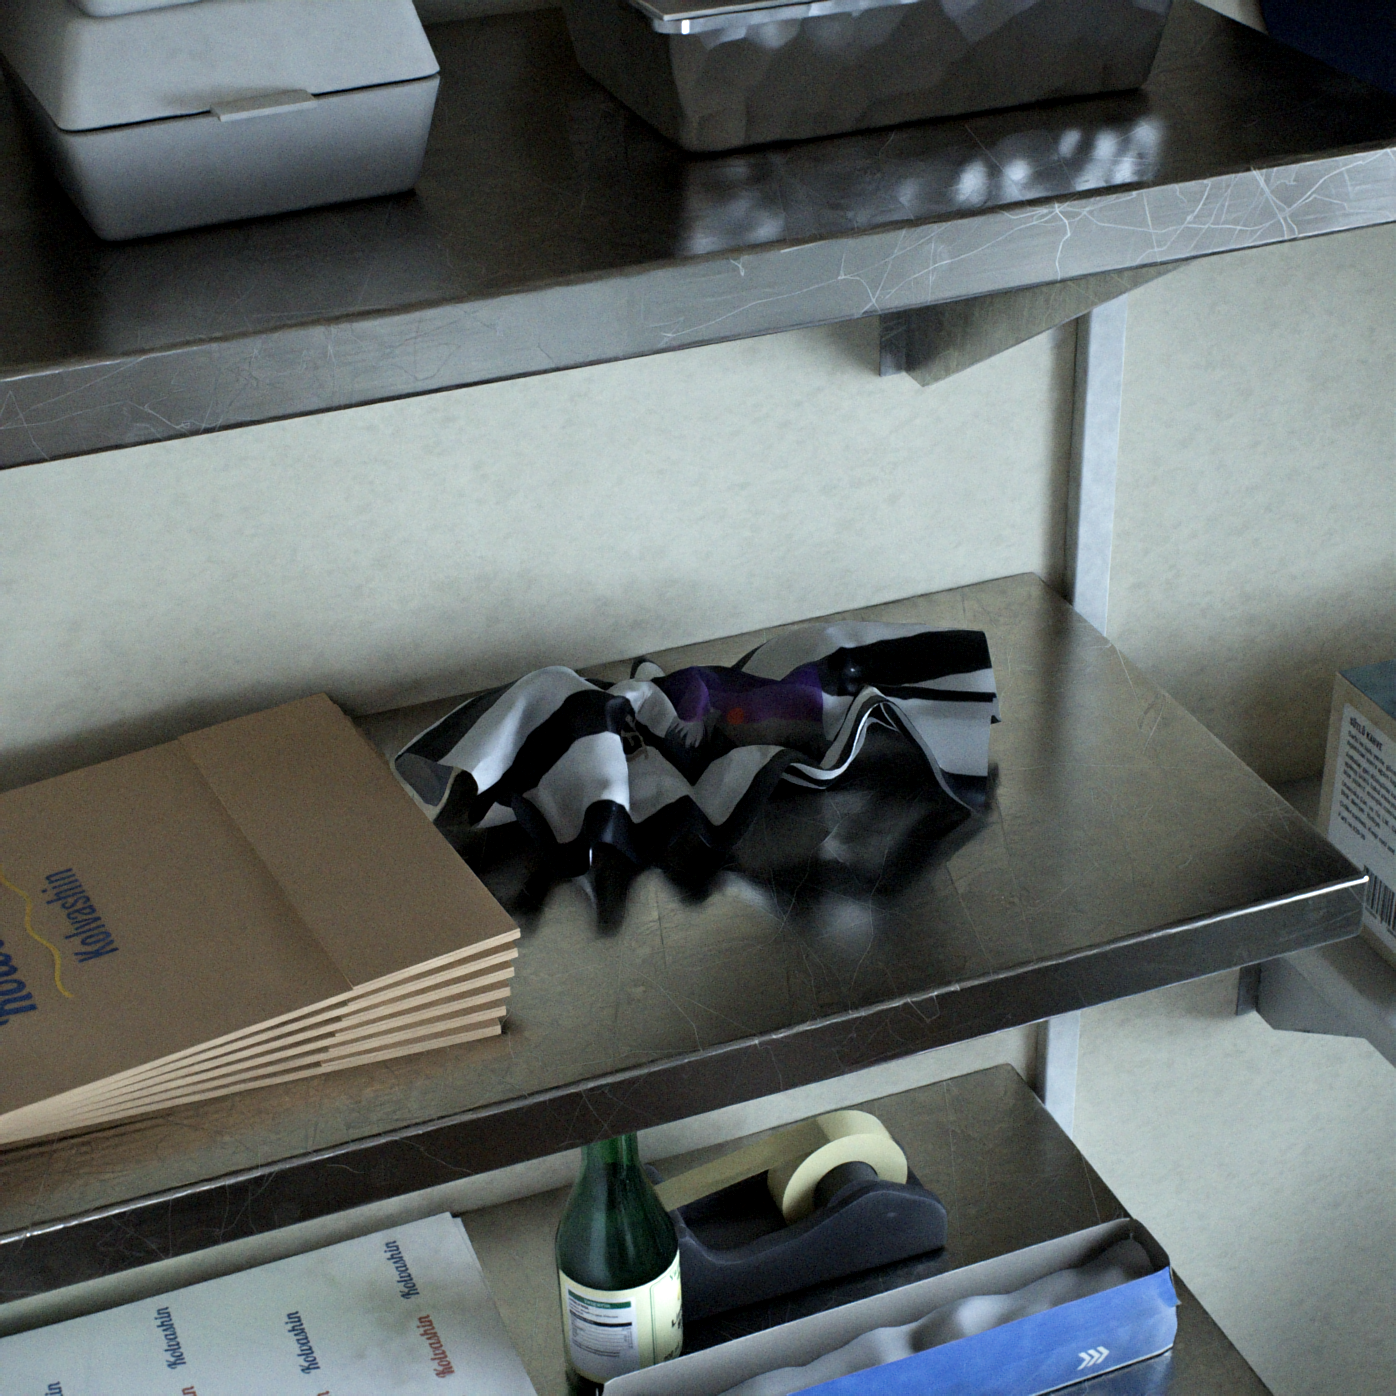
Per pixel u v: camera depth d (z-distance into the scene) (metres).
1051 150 0.830
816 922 0.974
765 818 1.037
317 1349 1.168
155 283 0.751
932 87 0.849
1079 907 0.977
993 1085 1.352
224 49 0.761
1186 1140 1.453
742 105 0.826
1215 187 0.811
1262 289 1.187
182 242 0.780
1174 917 0.970
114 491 1.027
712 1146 1.316
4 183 0.832
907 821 1.032
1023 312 1.013
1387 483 1.271
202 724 1.093
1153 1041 1.403
